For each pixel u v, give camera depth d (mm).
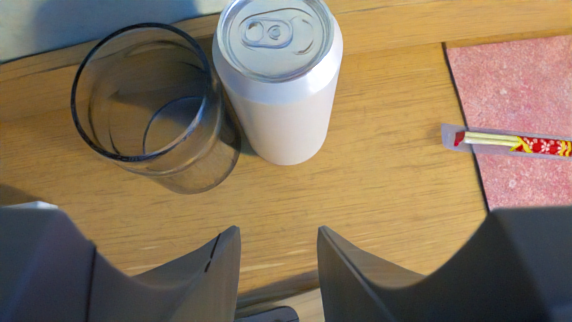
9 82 288
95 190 336
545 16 330
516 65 348
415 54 355
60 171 341
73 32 282
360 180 332
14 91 303
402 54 356
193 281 78
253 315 291
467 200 325
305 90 194
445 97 346
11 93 305
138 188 335
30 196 337
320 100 213
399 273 81
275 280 316
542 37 357
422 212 324
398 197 328
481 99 342
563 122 335
